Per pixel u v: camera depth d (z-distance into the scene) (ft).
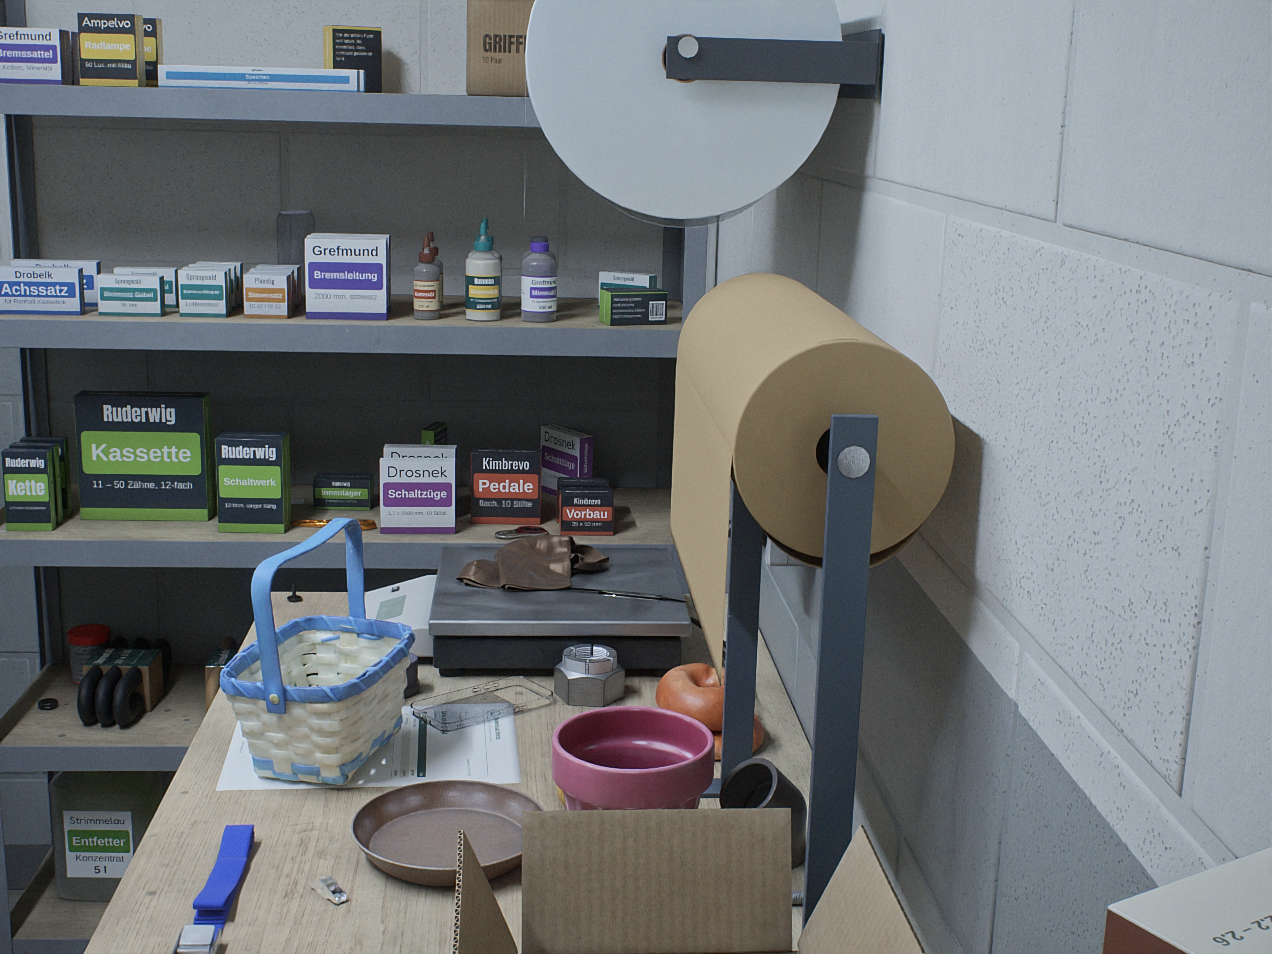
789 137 4.609
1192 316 2.413
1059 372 3.011
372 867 4.557
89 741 8.752
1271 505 2.152
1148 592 2.572
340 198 9.370
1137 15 2.641
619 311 8.455
